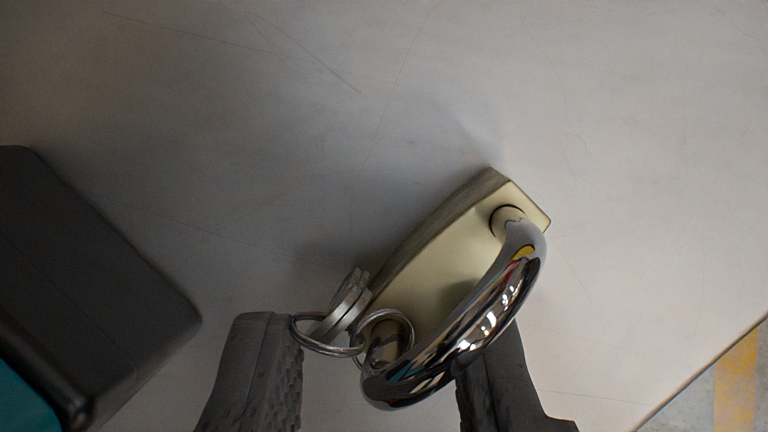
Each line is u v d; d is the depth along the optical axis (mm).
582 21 159
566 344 171
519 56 161
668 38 158
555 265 168
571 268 168
